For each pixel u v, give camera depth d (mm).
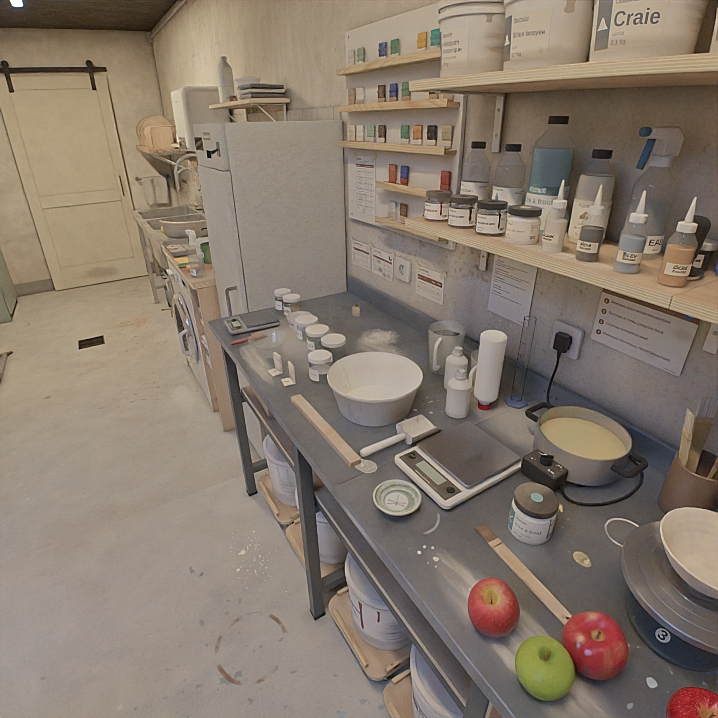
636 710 567
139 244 5093
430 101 1230
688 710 500
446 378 1272
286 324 1715
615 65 641
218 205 1788
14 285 4652
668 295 663
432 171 1367
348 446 1050
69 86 4194
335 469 1001
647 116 830
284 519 1887
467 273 1375
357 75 1569
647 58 602
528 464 947
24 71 3977
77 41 4128
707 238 800
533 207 920
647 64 604
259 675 1426
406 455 1005
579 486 941
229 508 2072
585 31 774
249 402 1817
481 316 1368
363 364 1288
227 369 1817
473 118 1198
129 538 1916
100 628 1558
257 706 1344
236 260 1755
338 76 1705
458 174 1281
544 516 777
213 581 1734
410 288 1652
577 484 945
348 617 1502
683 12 613
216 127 1561
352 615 1455
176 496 2139
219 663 1458
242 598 1671
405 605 1023
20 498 2117
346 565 1388
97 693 1366
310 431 1125
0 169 4212
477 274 1340
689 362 881
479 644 655
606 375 1052
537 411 1188
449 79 925
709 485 785
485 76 846
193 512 2050
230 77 2468
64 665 1439
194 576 1753
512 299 1241
